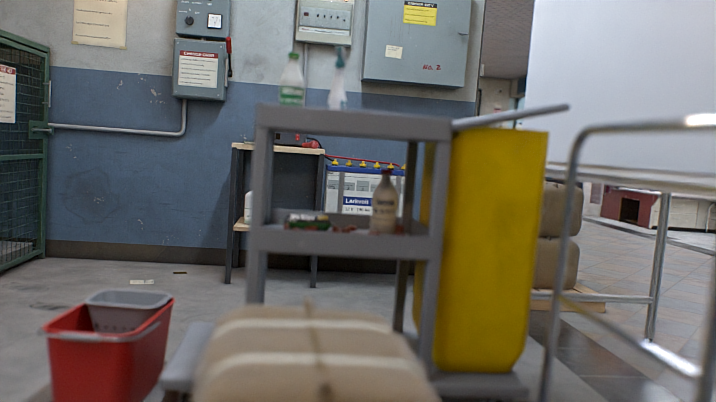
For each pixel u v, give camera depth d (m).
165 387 1.530
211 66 3.346
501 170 1.625
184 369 1.584
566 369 2.249
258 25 3.482
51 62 3.377
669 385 2.163
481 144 1.611
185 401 1.570
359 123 1.523
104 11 3.378
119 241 3.523
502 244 1.649
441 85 3.500
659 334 2.820
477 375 1.699
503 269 1.657
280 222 1.871
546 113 1.587
